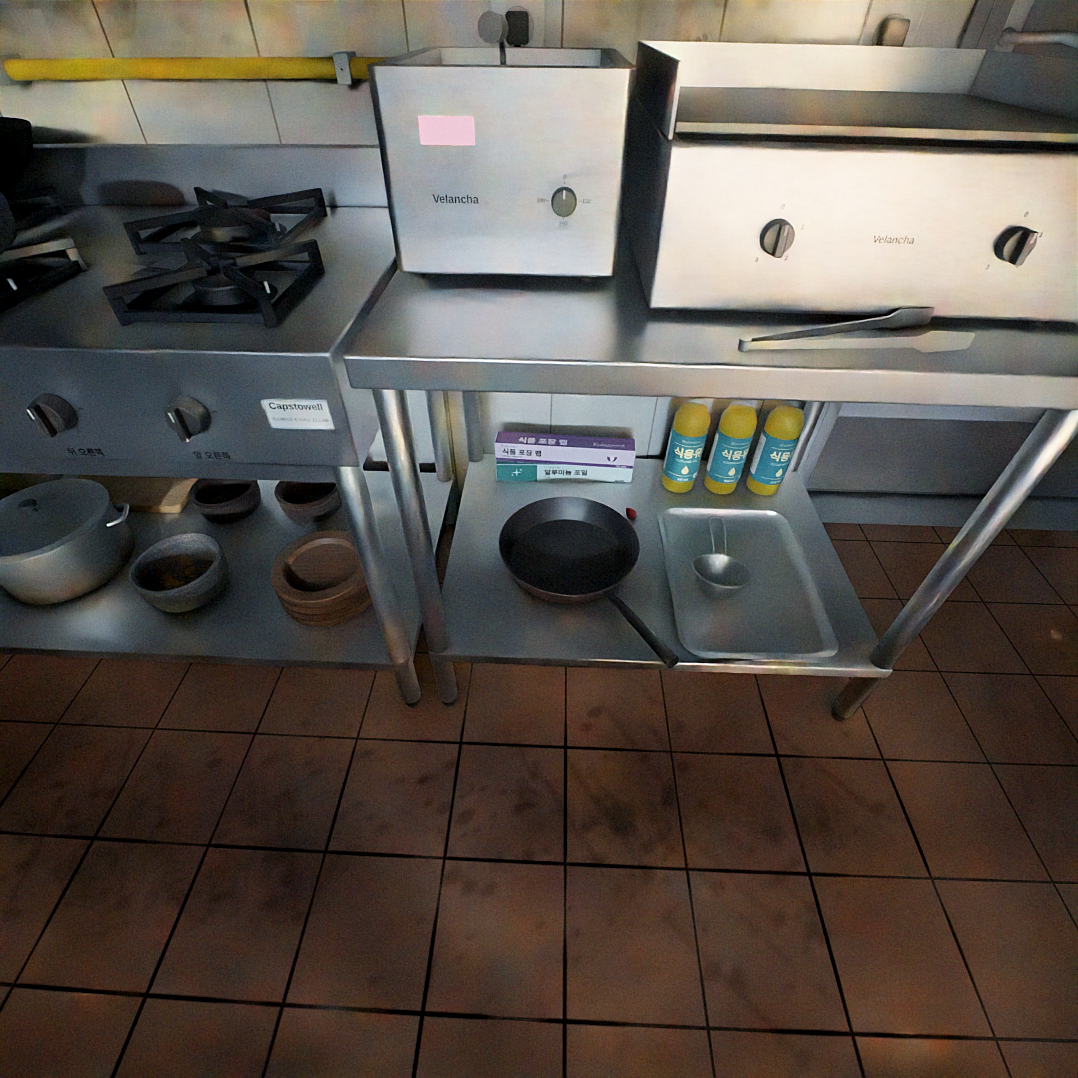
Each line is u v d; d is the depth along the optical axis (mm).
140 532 1240
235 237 833
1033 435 656
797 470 1434
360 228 895
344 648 1024
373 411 726
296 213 938
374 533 791
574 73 565
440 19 871
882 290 619
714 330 626
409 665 1006
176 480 1340
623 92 574
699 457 1241
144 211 968
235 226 824
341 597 1021
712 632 1015
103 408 638
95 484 1154
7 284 701
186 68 887
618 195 640
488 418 1378
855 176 552
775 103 683
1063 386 566
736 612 1049
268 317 612
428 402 1225
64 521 1061
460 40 888
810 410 1252
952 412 1413
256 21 880
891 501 1584
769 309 637
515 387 593
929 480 1562
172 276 632
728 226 585
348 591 1023
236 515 1232
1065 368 570
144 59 886
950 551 789
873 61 794
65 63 889
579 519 1227
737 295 629
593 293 702
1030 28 911
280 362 589
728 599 1071
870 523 1524
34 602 1080
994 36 847
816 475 1566
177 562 1139
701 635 1010
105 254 803
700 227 587
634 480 1338
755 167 551
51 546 1022
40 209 947
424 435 1420
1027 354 592
